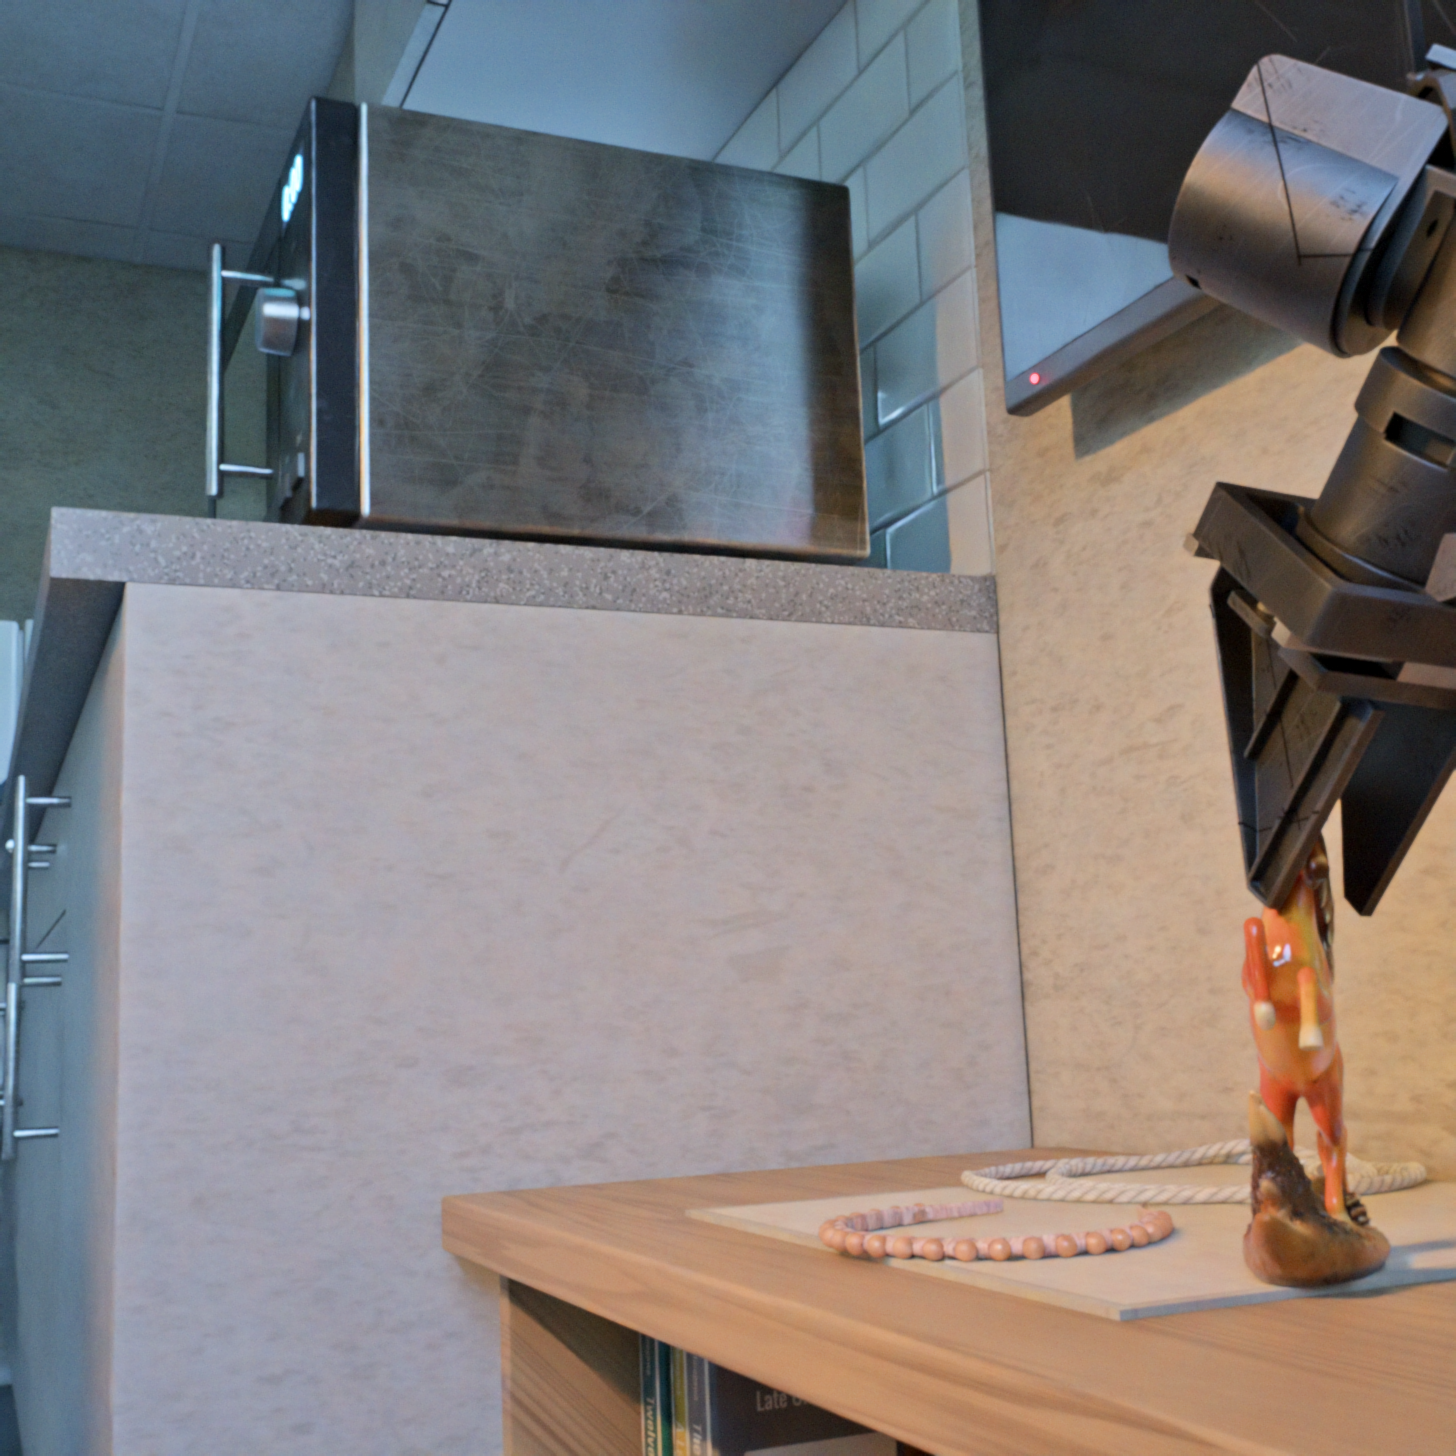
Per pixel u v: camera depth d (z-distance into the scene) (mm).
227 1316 940
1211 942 1001
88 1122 1139
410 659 1042
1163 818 1044
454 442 1092
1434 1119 846
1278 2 873
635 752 1091
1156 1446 389
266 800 994
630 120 1635
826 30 1484
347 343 1076
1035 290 1068
